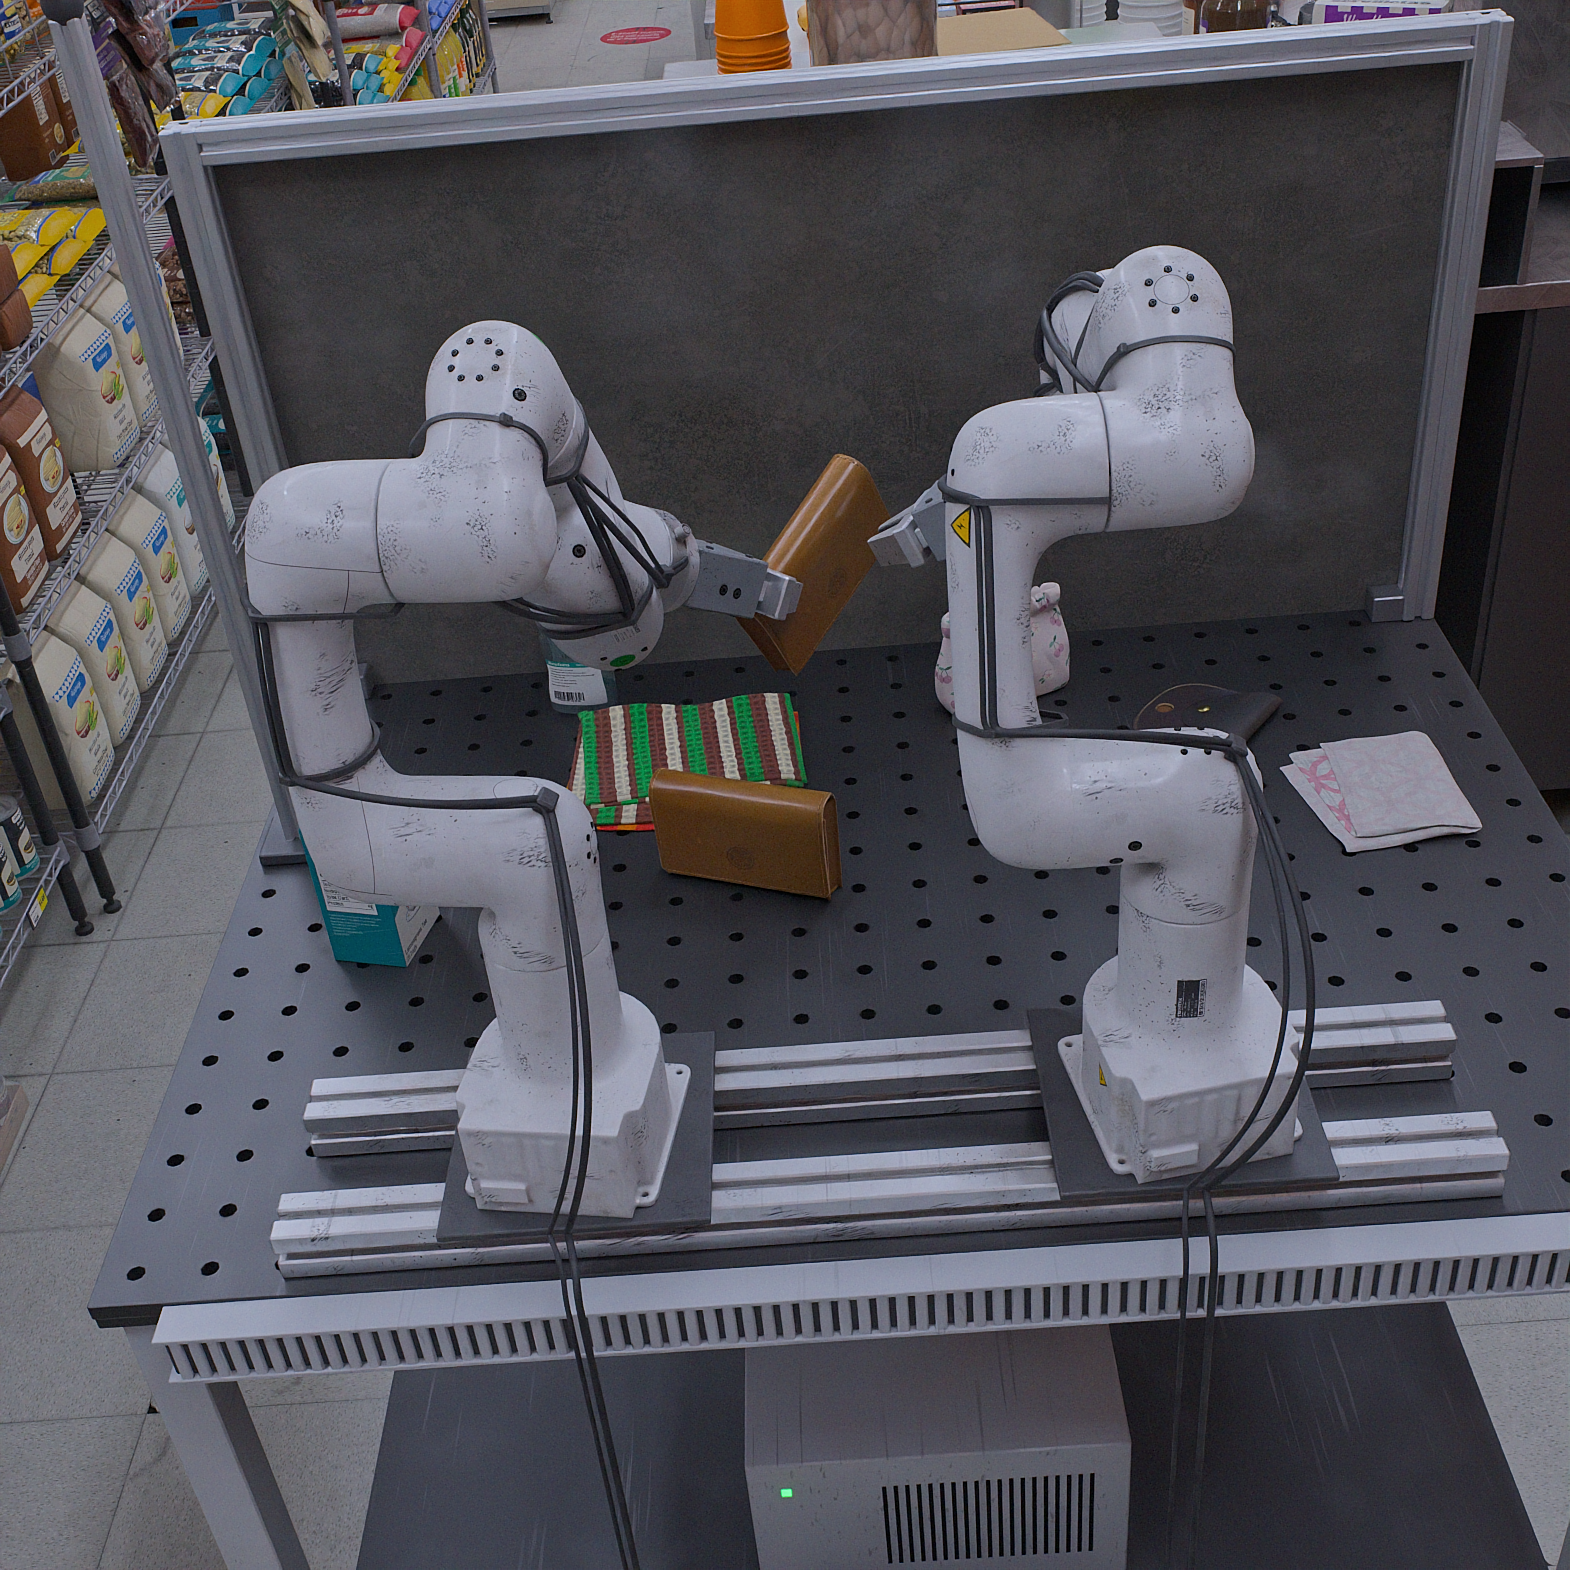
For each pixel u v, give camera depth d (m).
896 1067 1.301
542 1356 1.223
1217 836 1.088
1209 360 1.045
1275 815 1.575
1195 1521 1.294
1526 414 2.463
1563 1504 1.964
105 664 3.058
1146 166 1.590
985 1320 1.212
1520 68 2.533
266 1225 1.279
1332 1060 1.293
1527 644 2.666
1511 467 2.513
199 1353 1.214
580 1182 1.126
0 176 6.747
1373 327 1.676
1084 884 1.518
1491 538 2.577
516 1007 1.158
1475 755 1.624
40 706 2.796
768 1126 1.320
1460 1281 1.199
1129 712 1.722
